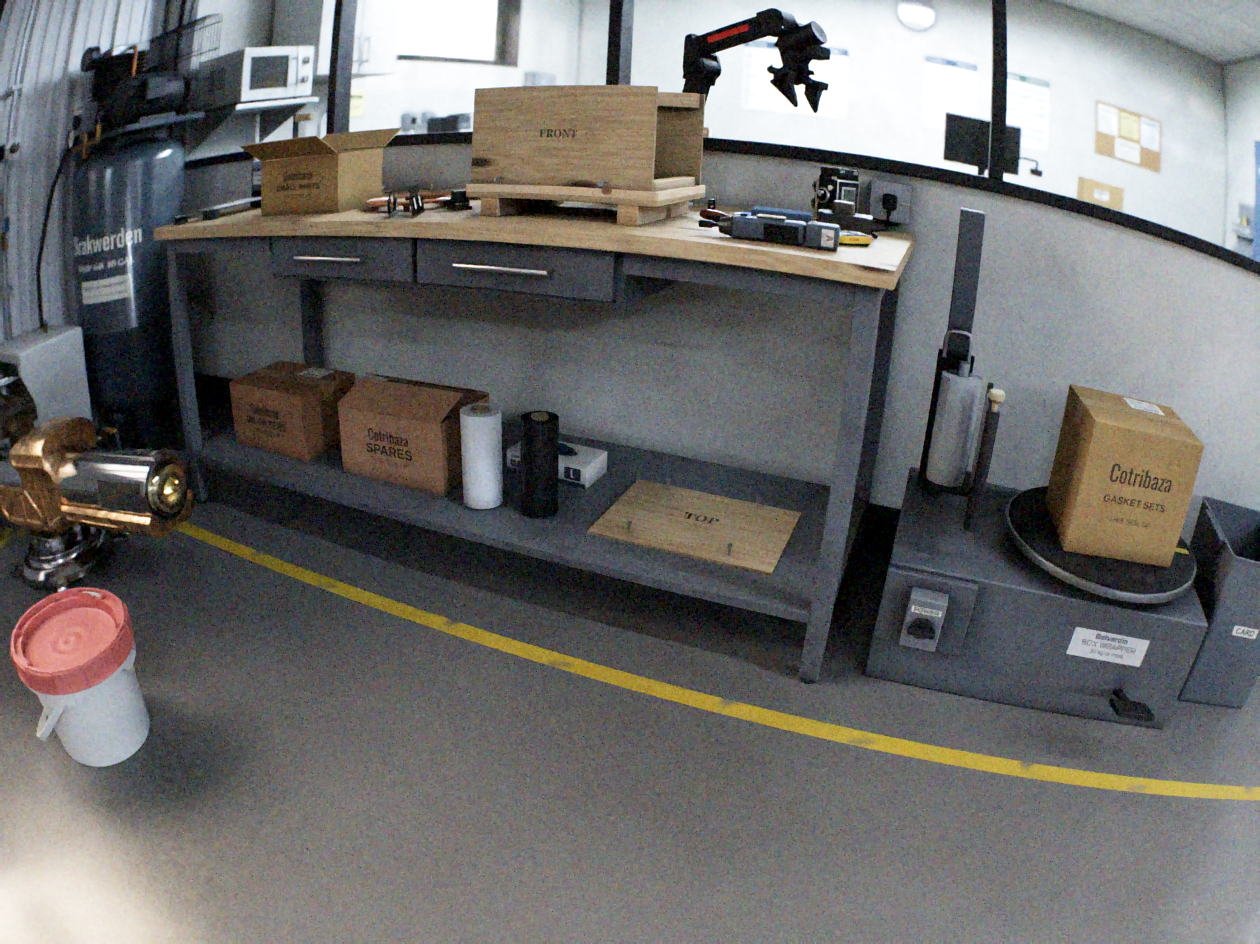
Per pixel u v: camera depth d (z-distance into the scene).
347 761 1.440
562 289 1.606
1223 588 1.466
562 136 1.577
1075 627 1.528
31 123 2.044
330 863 1.199
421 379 2.676
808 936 1.124
